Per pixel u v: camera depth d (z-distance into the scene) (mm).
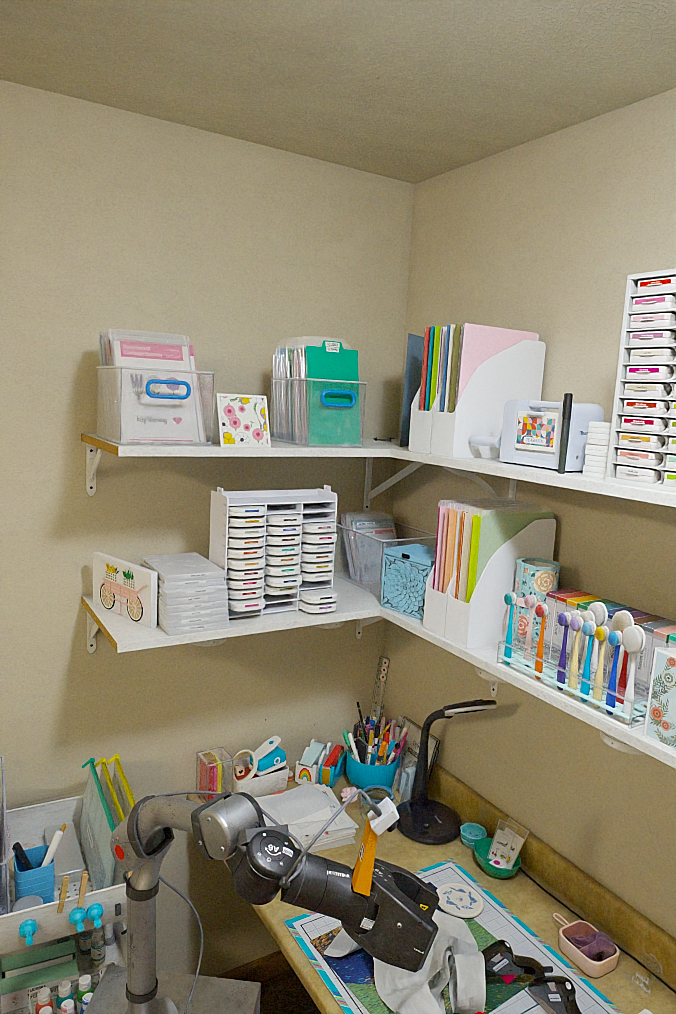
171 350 1466
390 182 1935
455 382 1491
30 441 1557
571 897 1544
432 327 1539
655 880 1384
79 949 1732
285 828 925
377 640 2169
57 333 1551
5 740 1630
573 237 1509
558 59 1215
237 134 1664
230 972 2068
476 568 1444
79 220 1537
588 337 1485
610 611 1269
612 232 1424
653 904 1389
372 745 1994
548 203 1565
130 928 1068
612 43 1150
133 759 1806
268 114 1533
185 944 1977
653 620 1228
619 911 1435
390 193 1941
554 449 1299
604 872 1490
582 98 1364
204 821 913
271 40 1206
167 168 1618
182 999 1302
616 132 1406
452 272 1852
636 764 1416
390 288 1990
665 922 1367
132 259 1610
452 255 1849
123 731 1780
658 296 1067
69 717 1701
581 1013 1201
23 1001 1552
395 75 1314
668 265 1320
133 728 1793
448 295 1869
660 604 1359
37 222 1494
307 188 1809
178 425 1431
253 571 1531
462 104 1426
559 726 1587
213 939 2025
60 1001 1496
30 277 1505
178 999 1302
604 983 1334
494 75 1290
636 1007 1282
